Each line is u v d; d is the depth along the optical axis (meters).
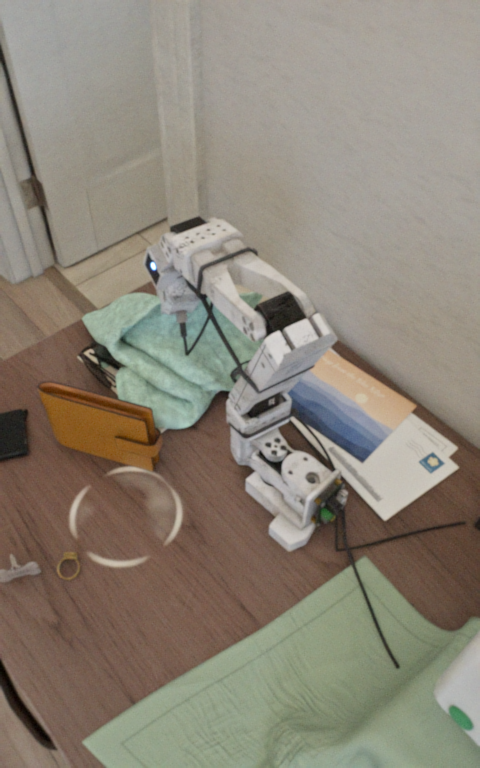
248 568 0.639
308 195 0.745
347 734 0.490
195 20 0.728
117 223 2.009
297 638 0.599
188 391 0.726
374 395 0.766
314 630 0.603
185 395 0.724
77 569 0.637
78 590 0.624
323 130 0.675
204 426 0.741
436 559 0.647
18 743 1.211
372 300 0.754
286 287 0.522
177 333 0.773
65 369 0.790
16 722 1.233
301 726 0.522
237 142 0.795
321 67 0.634
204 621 0.608
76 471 0.703
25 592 0.622
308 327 0.493
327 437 0.730
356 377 0.782
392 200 0.652
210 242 0.559
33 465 0.707
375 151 0.637
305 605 0.617
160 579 0.632
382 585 0.630
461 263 0.627
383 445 0.725
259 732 0.550
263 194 0.808
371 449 0.721
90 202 1.893
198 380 0.739
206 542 0.655
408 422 0.744
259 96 0.722
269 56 0.680
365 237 0.709
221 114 0.790
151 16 0.779
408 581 0.633
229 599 0.620
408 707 0.480
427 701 0.483
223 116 0.789
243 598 0.621
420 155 0.599
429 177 0.604
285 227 0.809
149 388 0.734
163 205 2.091
